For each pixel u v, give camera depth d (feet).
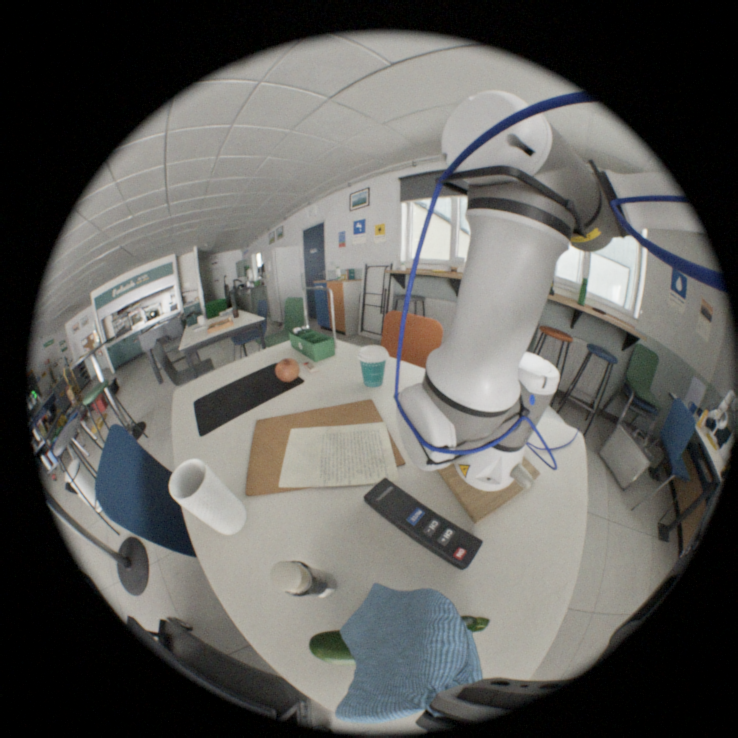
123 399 4.737
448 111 1.665
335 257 10.086
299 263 12.293
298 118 1.790
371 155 4.601
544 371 0.641
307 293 13.273
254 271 19.054
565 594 0.301
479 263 0.327
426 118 2.153
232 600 0.350
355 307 10.078
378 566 0.638
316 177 6.126
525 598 0.382
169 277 10.598
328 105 1.496
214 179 3.306
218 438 1.201
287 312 6.567
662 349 2.080
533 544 0.614
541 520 0.715
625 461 2.290
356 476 1.050
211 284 18.796
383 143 3.733
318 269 11.446
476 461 0.904
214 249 14.778
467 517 0.826
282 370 1.768
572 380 4.973
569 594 0.288
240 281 19.350
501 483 0.852
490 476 0.902
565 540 0.561
